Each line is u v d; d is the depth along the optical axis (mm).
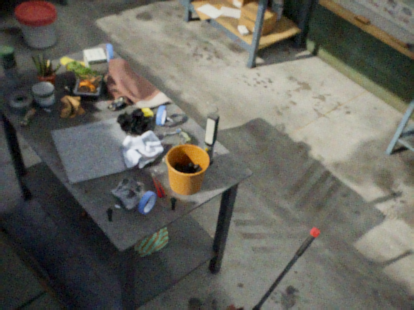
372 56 4066
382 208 3334
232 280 2815
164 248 2651
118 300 2414
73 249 2827
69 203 2777
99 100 2445
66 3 4567
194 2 4520
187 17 4612
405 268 3019
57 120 2312
